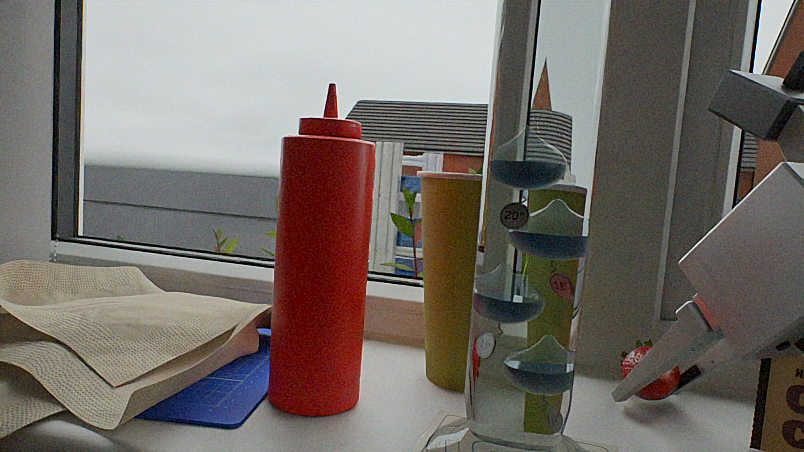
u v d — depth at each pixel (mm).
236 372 372
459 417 322
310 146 305
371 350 448
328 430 305
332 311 315
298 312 314
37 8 477
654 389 346
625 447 310
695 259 293
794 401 303
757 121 282
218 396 332
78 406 299
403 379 389
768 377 314
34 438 285
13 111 469
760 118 280
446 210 358
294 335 316
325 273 311
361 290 329
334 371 320
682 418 356
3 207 471
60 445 281
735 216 272
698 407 377
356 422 317
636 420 348
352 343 326
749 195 266
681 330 305
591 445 299
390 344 467
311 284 311
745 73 299
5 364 337
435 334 377
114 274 523
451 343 370
